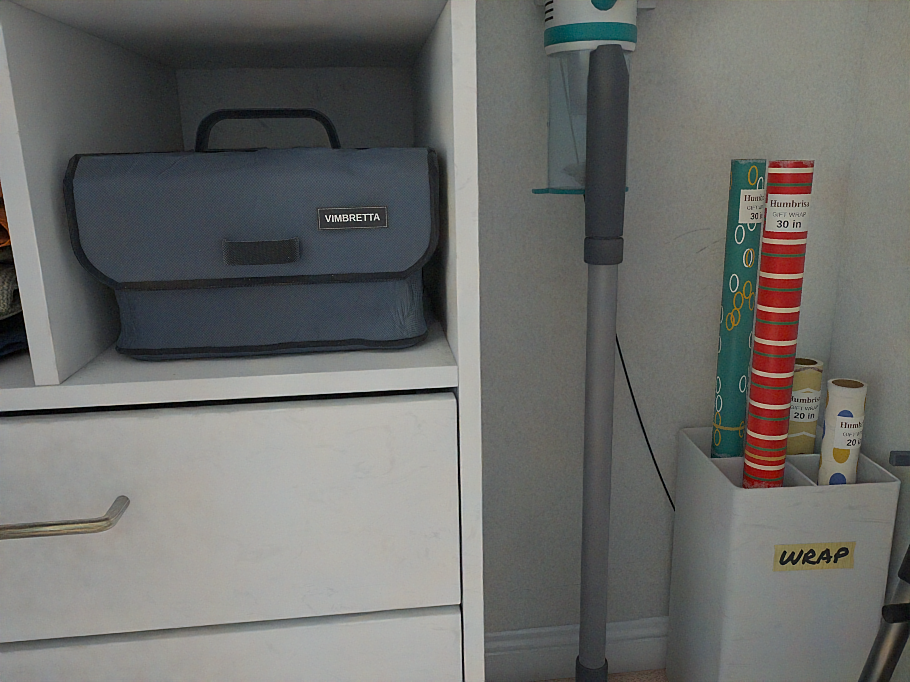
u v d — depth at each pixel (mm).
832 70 984
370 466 549
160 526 543
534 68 941
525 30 929
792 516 882
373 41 684
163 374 535
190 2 487
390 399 547
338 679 591
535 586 1127
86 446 522
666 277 1029
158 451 529
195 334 561
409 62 860
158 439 526
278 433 535
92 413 530
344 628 580
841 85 990
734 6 950
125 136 682
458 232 516
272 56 778
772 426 881
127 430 522
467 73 491
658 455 1095
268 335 563
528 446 1069
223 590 561
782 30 964
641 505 1113
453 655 597
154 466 531
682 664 1075
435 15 555
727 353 967
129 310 553
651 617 1164
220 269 534
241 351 561
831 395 902
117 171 519
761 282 858
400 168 540
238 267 535
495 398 1045
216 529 548
